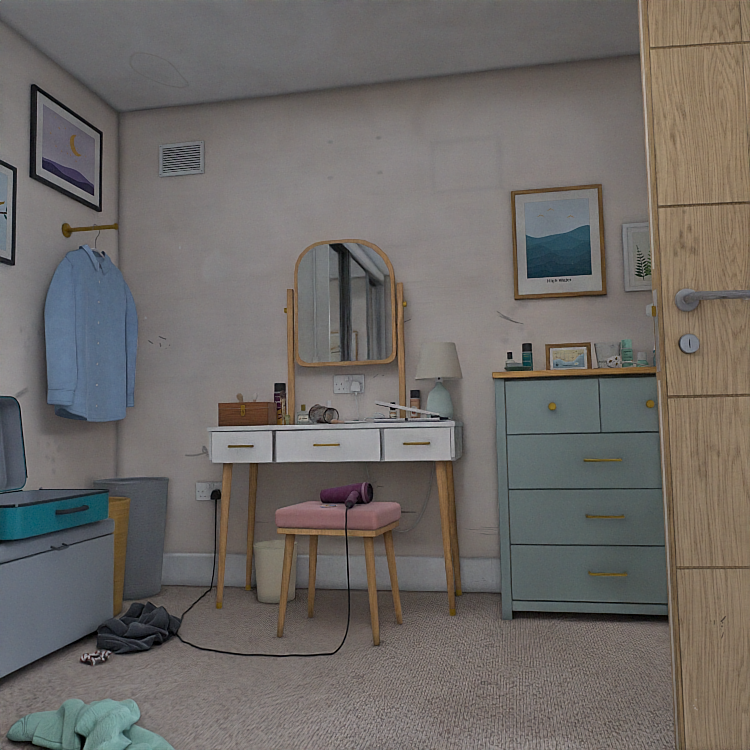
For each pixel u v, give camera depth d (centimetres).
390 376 328.5
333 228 338.7
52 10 275.4
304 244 341.0
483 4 277.4
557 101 322.5
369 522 242.7
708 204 161.6
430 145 332.4
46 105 304.5
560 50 312.9
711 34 164.1
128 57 311.2
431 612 281.2
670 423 158.6
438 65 323.7
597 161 317.2
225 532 296.6
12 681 212.8
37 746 168.2
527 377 274.8
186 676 213.9
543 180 321.2
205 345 347.1
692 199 161.7
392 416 317.0
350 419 330.7
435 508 320.3
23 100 292.3
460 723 176.2
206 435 343.8
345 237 337.3
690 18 164.8
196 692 200.7
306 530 251.2
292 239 342.3
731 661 153.9
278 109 348.4
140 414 351.2
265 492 336.1
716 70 163.4
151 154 360.0
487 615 275.1
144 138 361.3
